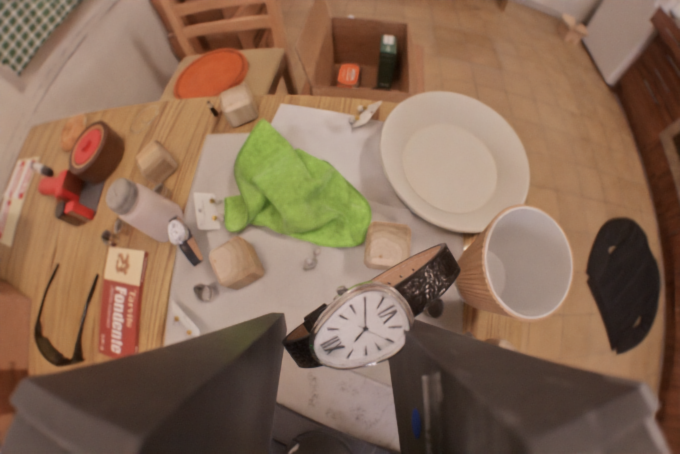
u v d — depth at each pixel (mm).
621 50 1085
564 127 1244
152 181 342
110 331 287
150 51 949
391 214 335
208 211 332
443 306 285
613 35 1118
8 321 244
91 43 621
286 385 262
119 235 340
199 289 303
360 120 363
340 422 248
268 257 324
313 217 309
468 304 299
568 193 1120
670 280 863
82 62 615
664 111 860
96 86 719
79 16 515
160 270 322
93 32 608
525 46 1466
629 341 847
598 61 1369
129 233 339
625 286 924
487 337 285
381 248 277
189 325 288
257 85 773
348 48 767
